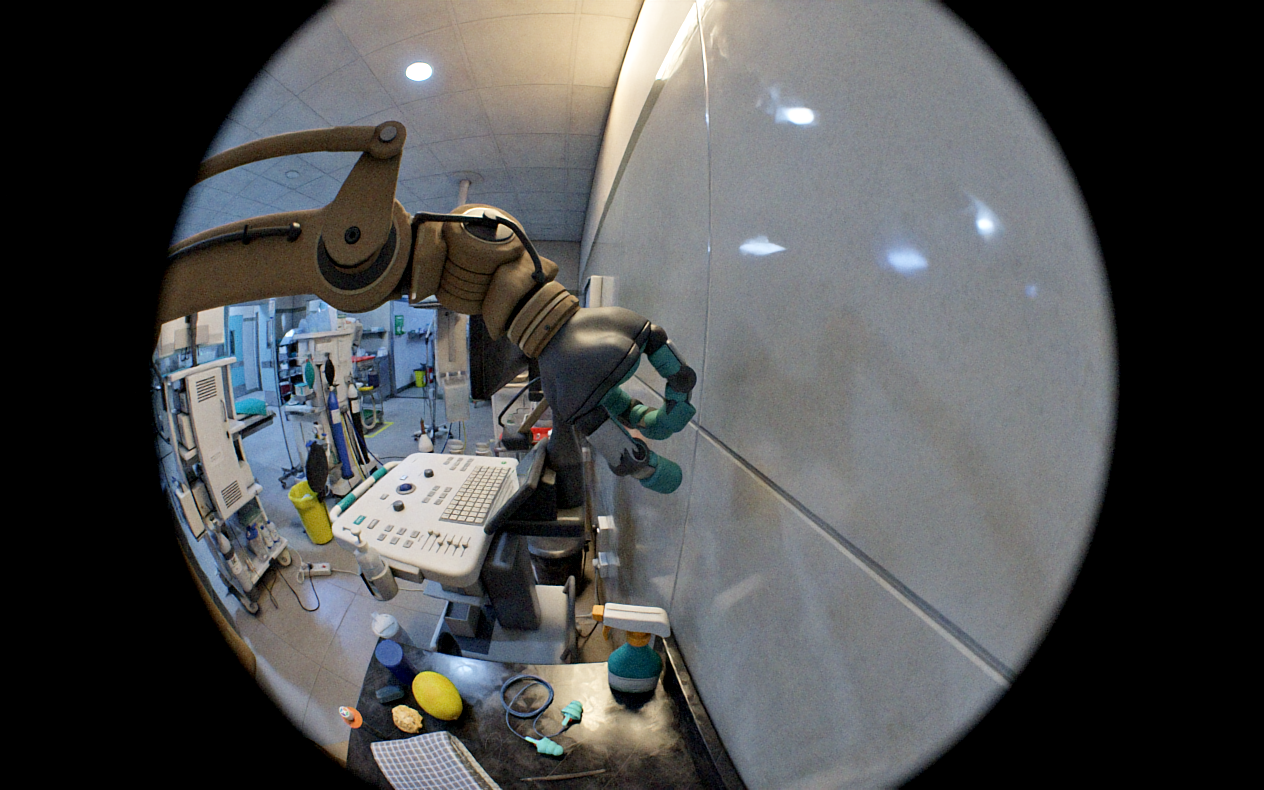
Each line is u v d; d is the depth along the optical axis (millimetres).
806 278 164
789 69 124
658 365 237
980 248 52
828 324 149
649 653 302
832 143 117
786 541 172
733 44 175
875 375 117
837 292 140
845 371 137
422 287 181
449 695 200
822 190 137
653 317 505
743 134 206
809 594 139
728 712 175
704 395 314
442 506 643
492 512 606
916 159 69
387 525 503
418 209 2784
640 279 598
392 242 140
